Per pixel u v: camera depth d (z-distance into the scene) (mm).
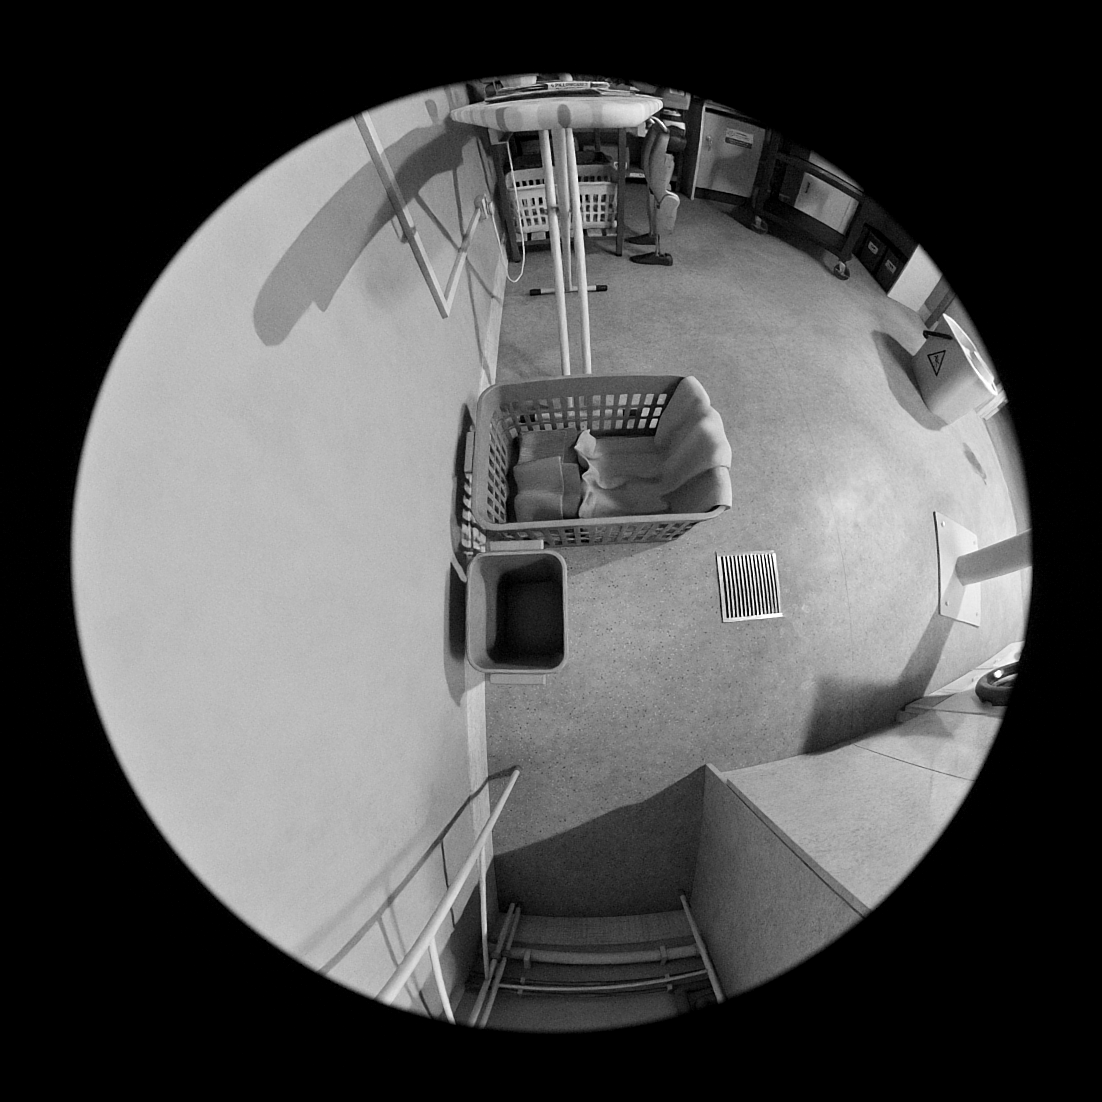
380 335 416
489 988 346
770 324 1091
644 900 664
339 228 257
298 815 217
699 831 712
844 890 170
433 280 540
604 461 982
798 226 1078
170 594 142
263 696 222
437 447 665
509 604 917
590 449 958
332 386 329
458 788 638
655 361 1072
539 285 1235
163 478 134
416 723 509
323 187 192
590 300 1181
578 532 780
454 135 471
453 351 732
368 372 401
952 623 719
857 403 970
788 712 768
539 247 1332
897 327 1072
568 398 978
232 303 157
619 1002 297
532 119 104
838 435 945
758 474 940
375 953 204
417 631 554
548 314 1176
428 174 427
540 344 1135
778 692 787
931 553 798
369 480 426
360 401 391
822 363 1026
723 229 1321
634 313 1142
